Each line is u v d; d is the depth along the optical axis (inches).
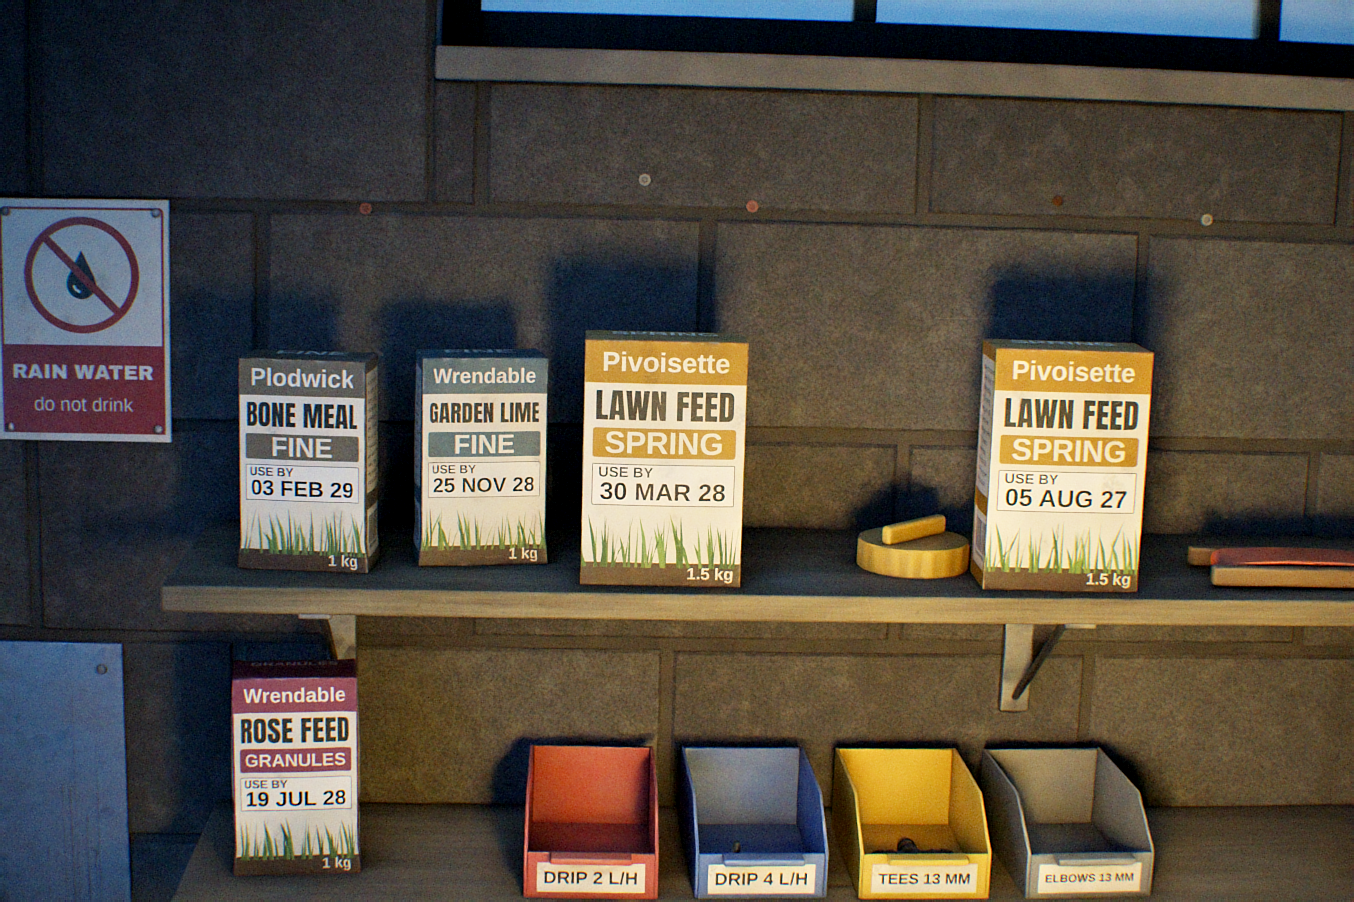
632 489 63.53
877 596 63.75
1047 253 71.89
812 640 74.30
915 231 71.53
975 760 75.26
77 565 72.25
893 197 71.29
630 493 63.56
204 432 71.62
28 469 71.73
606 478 63.48
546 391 65.69
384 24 69.34
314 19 69.19
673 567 64.09
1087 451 63.98
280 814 66.65
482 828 71.91
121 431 71.28
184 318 70.81
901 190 71.26
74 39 68.88
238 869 66.74
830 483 73.06
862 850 66.20
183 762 73.78
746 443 72.72
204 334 70.95
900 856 65.91
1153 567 68.53
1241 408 73.30
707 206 71.05
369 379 64.23
